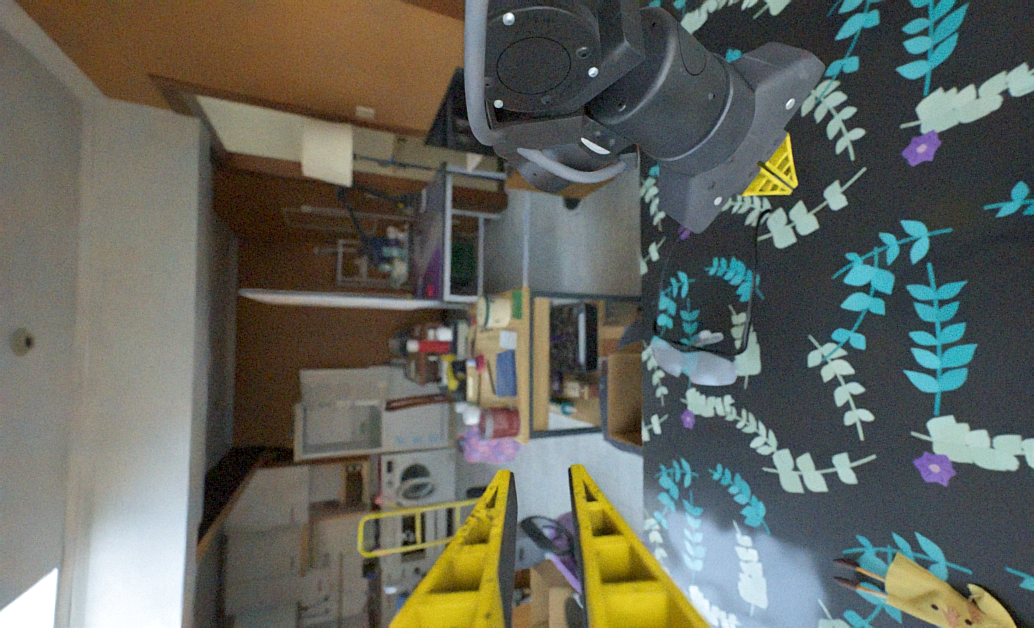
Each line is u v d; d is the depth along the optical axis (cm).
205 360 278.6
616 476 222.4
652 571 8.9
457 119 189.8
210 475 375.9
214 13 158.9
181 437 221.1
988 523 31.7
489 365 179.3
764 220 48.1
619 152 26.9
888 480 37.0
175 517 219.2
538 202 315.7
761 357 48.1
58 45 179.1
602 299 161.8
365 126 235.0
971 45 33.2
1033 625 29.8
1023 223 30.4
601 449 235.4
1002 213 31.3
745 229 50.3
